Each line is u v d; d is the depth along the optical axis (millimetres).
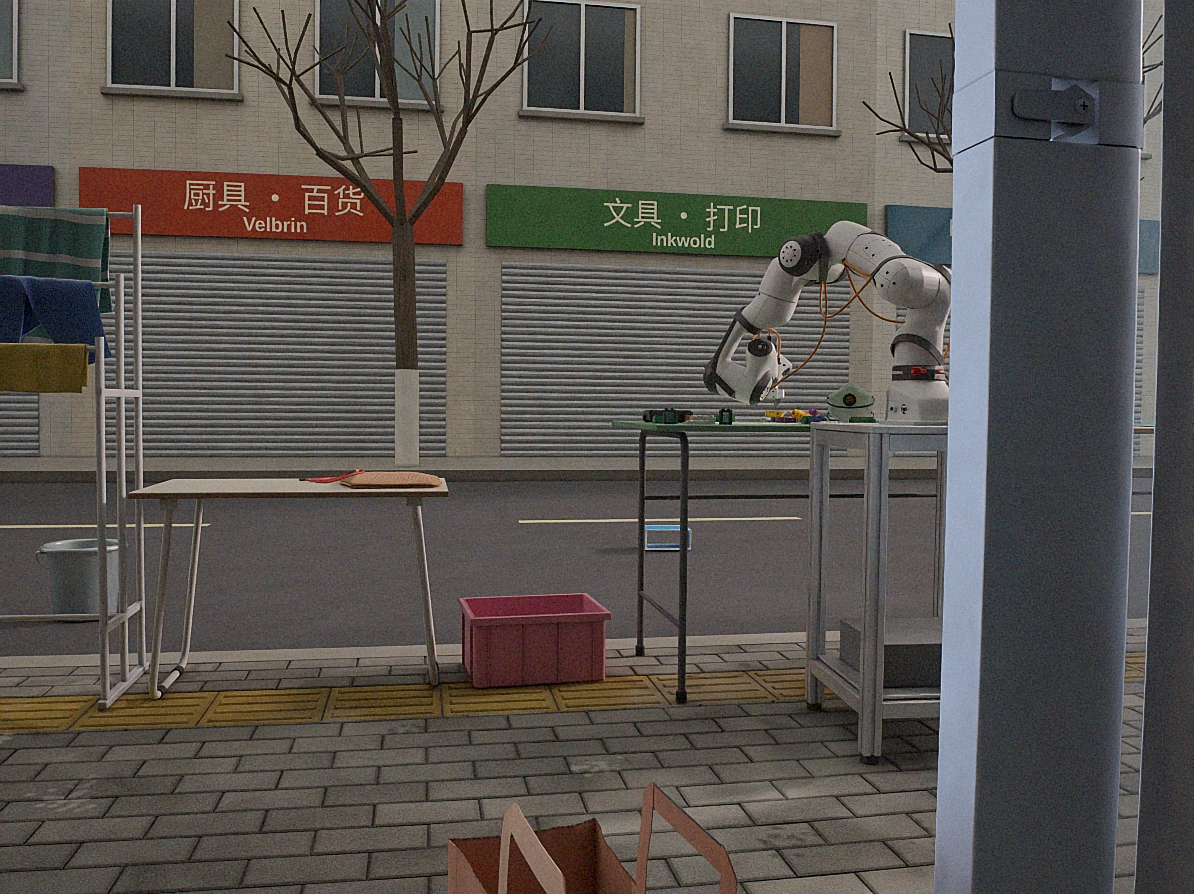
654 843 1751
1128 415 440
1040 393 431
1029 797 440
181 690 2648
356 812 1871
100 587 2469
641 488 3060
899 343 2311
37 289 2557
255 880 1591
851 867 1661
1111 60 431
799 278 2579
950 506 458
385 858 1682
